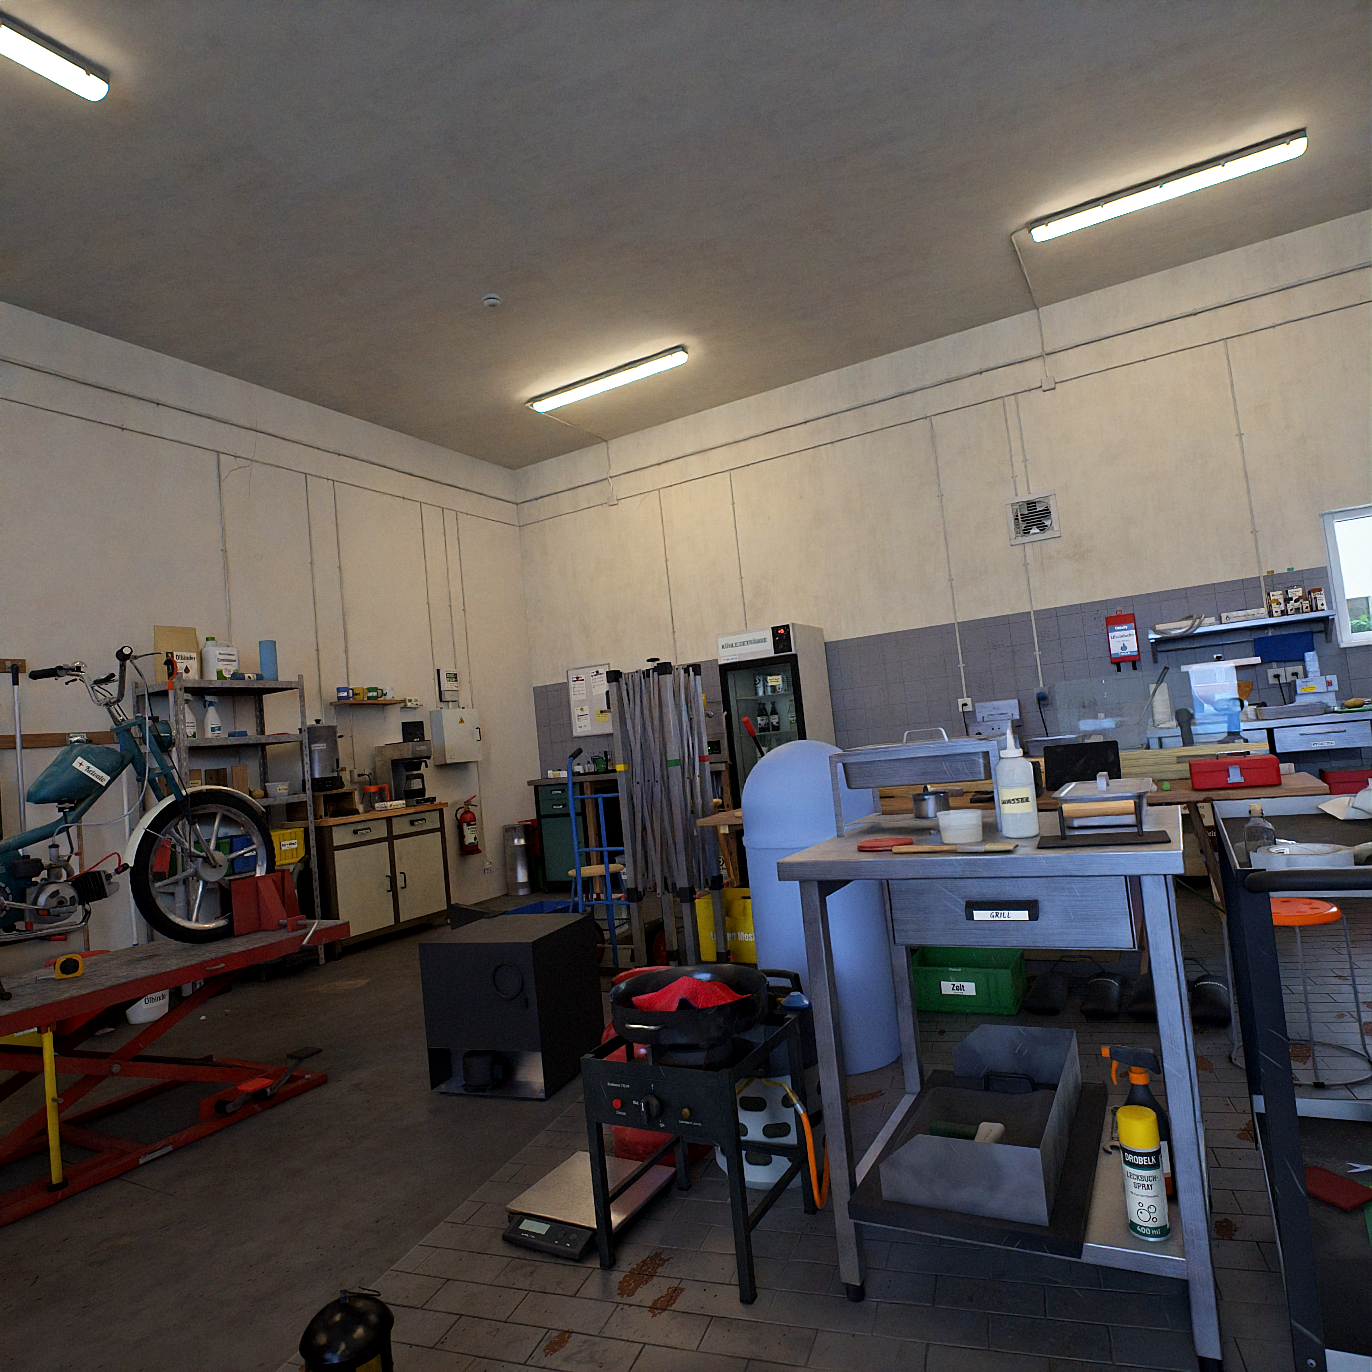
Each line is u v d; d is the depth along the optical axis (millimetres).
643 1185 2081
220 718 5236
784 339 5876
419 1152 2482
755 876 2908
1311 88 3826
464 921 3604
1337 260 4961
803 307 5454
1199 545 5303
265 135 3509
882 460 6288
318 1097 2989
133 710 4779
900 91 3635
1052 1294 1599
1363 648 4895
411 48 3158
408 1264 1915
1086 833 1626
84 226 3938
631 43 3244
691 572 7056
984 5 3219
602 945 4322
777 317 5552
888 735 6250
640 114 3625
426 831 5957
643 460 7292
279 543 5741
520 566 7901
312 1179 2372
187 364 5315
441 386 6059
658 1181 2093
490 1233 2013
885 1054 2781
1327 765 4974
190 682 4642
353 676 6137
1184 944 3754
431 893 5927
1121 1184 1605
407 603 6662
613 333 5546
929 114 3794
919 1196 1557
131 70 3106
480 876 6985
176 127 3408
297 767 5657
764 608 6737
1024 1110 1859
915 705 6157
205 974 2805
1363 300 4900
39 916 2614
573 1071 2932
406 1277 1865
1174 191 4393
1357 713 4337
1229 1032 2736
